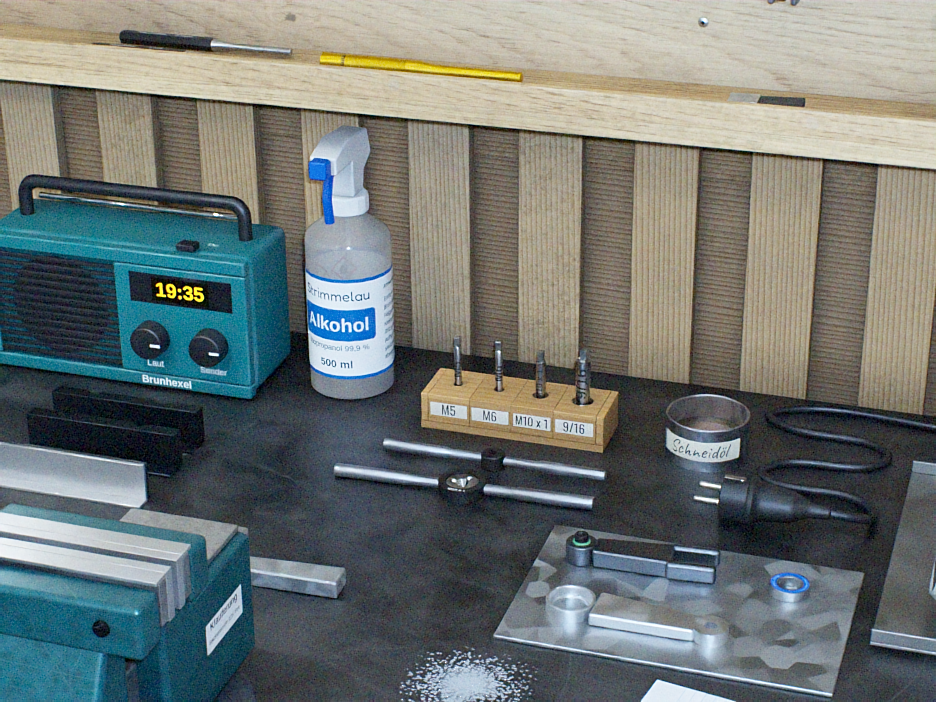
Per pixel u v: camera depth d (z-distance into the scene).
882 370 1.555
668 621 1.262
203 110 1.653
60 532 1.065
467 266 1.634
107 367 1.614
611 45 1.476
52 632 1.024
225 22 1.570
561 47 1.489
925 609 1.283
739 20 1.437
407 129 1.617
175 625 1.096
